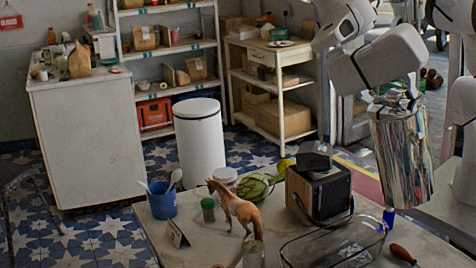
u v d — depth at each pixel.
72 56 2.099
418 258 0.688
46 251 1.700
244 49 3.590
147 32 3.281
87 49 2.379
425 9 0.911
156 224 0.972
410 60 0.548
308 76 3.019
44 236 1.835
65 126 2.039
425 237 0.748
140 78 3.560
